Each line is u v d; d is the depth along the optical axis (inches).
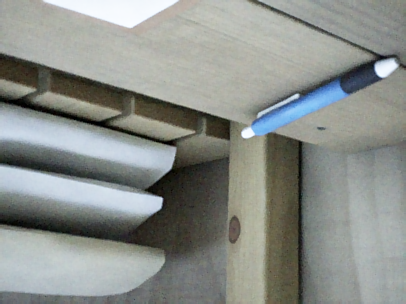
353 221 23.67
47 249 22.62
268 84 17.89
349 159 24.24
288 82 17.70
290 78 17.44
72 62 16.92
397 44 15.30
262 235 23.93
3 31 15.35
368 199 23.39
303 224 25.19
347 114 19.94
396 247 22.31
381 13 13.93
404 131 21.29
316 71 16.94
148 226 31.58
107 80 18.00
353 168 24.05
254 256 23.97
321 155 25.16
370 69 16.07
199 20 14.50
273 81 17.67
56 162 24.33
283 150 25.11
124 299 31.90
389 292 22.21
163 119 24.31
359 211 23.56
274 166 24.70
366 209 23.38
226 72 17.20
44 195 23.18
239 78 17.55
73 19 14.66
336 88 16.94
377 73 15.98
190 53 16.16
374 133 21.58
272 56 16.16
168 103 32.12
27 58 16.78
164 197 31.13
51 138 23.08
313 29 14.80
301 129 21.45
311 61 16.36
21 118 22.22
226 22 14.55
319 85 17.83
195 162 29.14
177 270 29.64
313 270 24.51
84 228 25.80
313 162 25.37
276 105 19.05
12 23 14.95
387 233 22.64
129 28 14.62
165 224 30.75
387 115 19.90
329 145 23.01
